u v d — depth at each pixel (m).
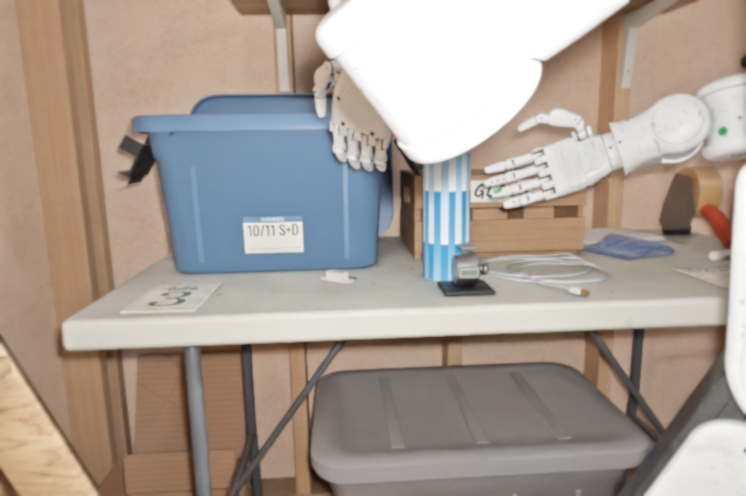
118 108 1.337
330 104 1.274
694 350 1.564
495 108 0.266
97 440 1.326
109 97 1.331
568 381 1.238
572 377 1.251
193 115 0.866
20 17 1.144
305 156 0.916
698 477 0.523
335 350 1.050
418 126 0.279
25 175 1.159
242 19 1.319
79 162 1.218
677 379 1.577
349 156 0.745
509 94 0.266
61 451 0.574
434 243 0.873
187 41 1.320
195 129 0.868
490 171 0.839
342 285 0.863
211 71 1.336
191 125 0.866
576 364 1.547
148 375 1.425
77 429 1.317
